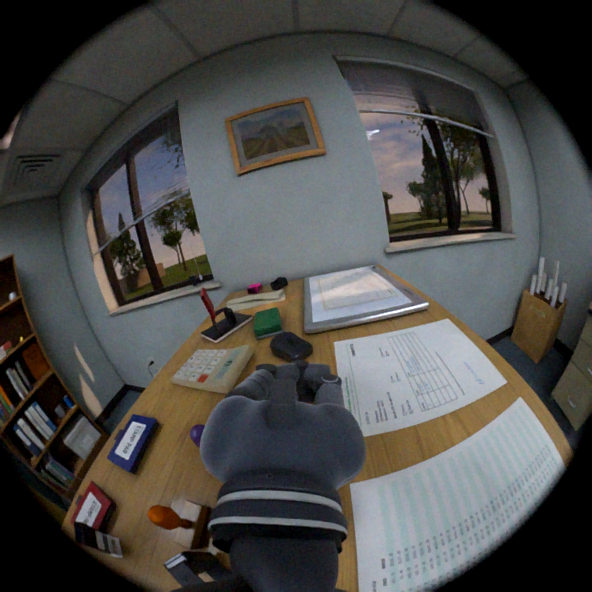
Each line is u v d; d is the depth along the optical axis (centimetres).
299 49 40.3
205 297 44.7
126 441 17.2
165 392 31.8
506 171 47.6
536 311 55.6
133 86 34.9
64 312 92.0
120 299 123.0
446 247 77.2
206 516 9.5
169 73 41.3
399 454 13.9
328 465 6.6
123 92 34.2
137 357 126.8
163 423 23.7
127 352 126.9
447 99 41.4
